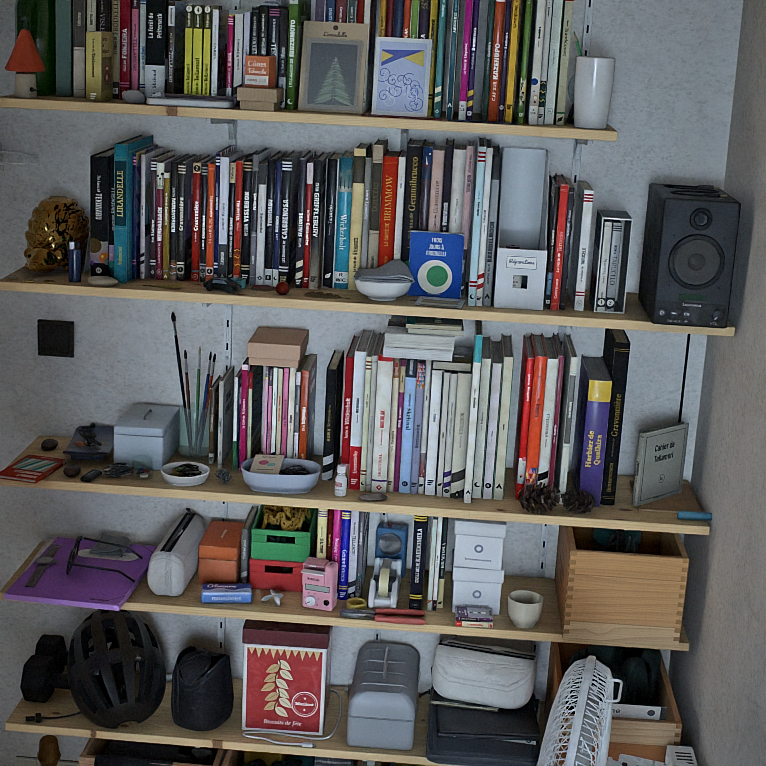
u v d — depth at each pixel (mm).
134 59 2628
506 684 2859
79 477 2773
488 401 2726
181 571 2822
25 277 2695
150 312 2954
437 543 2800
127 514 3075
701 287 2520
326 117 2530
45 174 2893
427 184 2676
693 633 2819
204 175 2679
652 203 2639
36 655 3003
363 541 2853
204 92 2616
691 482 2962
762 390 2344
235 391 2823
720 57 2747
